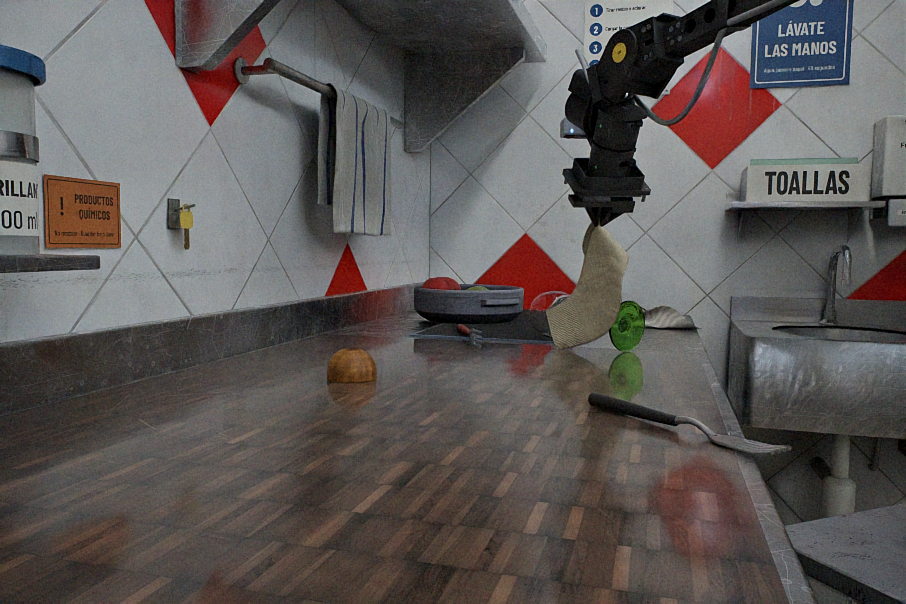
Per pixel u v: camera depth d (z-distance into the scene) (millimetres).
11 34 647
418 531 378
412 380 798
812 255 1590
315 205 1226
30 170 556
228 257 984
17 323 663
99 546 354
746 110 1606
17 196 543
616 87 879
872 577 515
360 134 1230
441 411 651
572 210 1730
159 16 834
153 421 602
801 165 1457
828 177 1445
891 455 1574
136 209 808
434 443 546
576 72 964
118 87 775
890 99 1526
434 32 1443
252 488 441
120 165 782
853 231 1564
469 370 866
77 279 730
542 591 314
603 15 1673
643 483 460
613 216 998
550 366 903
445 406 672
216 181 951
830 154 1566
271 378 799
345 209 1171
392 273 1590
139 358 788
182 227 855
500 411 654
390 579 323
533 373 852
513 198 1768
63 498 420
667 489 449
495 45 1531
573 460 507
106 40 756
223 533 372
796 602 309
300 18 1154
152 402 673
